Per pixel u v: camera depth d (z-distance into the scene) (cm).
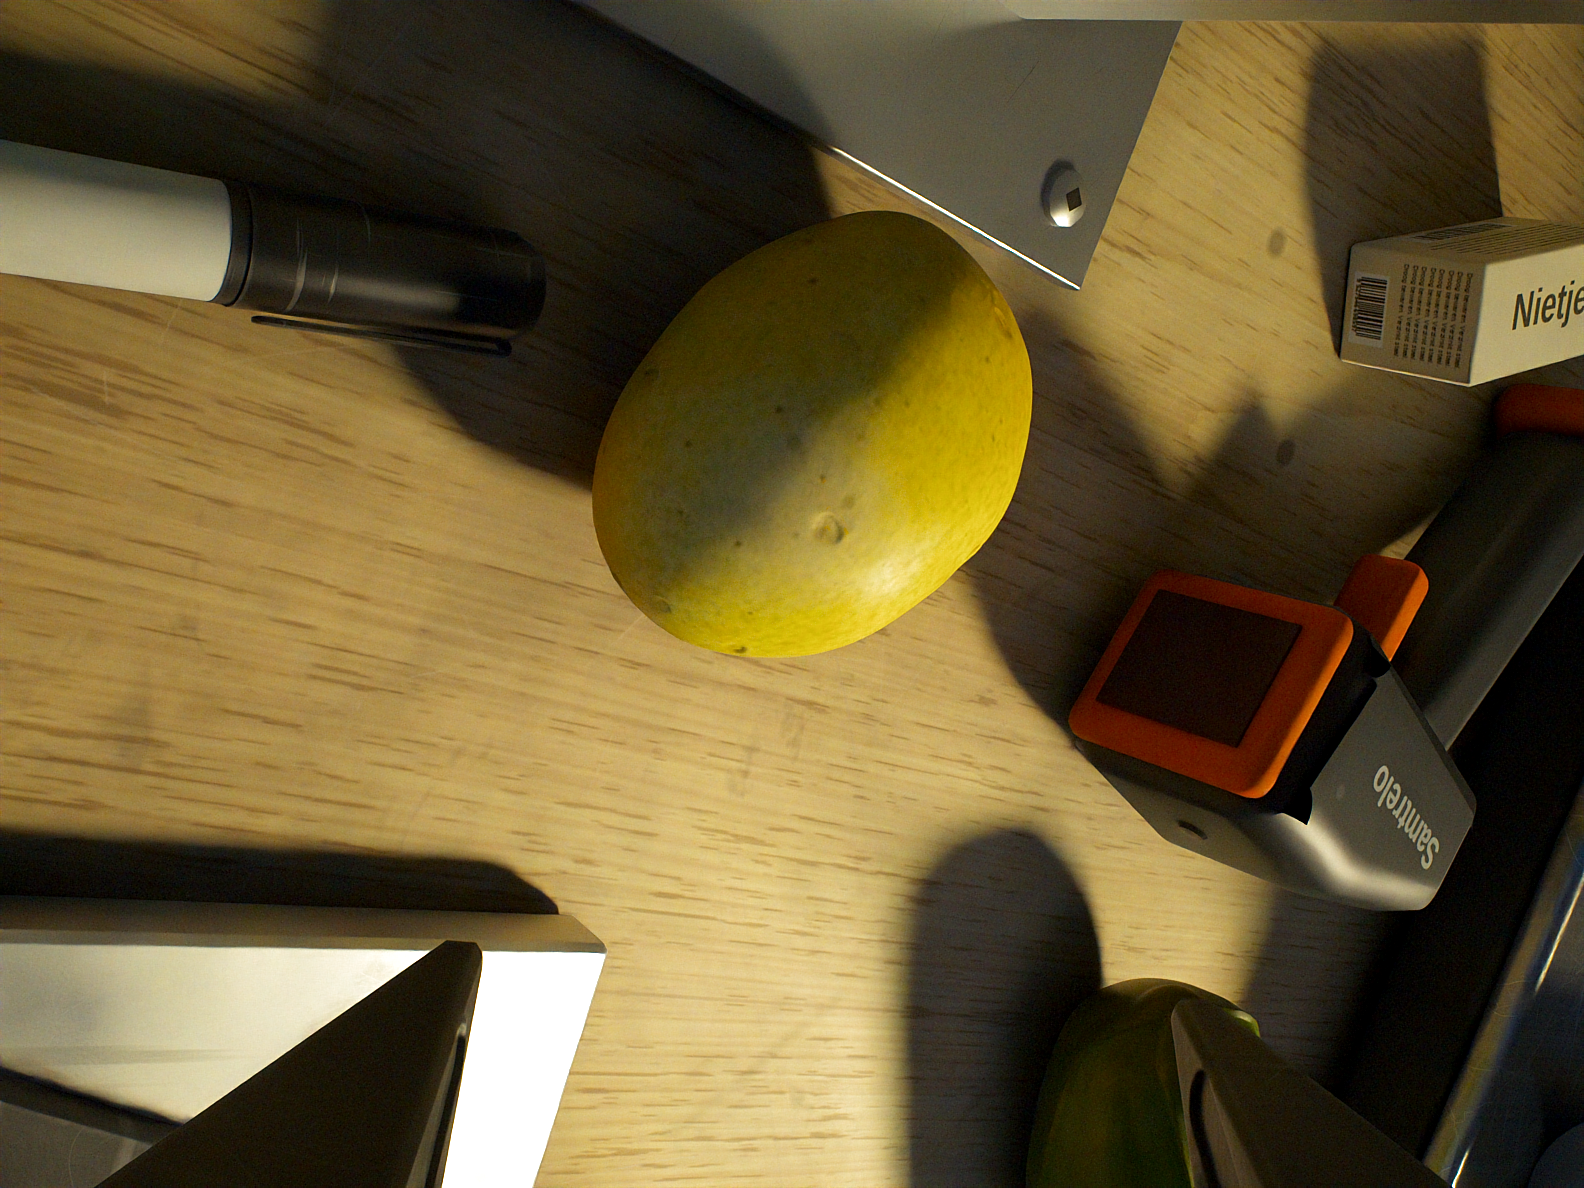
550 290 26.5
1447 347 37.9
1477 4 22.5
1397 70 38.6
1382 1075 49.5
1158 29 32.5
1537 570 41.5
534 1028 28.9
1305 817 33.6
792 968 34.9
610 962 31.7
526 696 28.6
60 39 21.1
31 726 23.5
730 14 26.4
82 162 20.6
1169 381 36.8
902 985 37.4
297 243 22.0
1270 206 37.2
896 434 24.5
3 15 20.6
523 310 24.4
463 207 25.2
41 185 20.0
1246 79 35.4
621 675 29.8
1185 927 44.0
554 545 28.0
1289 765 33.5
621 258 27.2
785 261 25.3
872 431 24.3
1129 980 40.4
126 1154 23.7
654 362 25.1
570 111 25.8
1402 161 39.8
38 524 22.7
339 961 26.0
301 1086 13.9
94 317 22.4
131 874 25.1
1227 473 39.2
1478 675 40.5
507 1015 28.5
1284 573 41.9
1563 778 47.5
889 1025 37.5
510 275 24.1
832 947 35.5
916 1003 37.9
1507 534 41.7
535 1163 29.9
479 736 28.3
